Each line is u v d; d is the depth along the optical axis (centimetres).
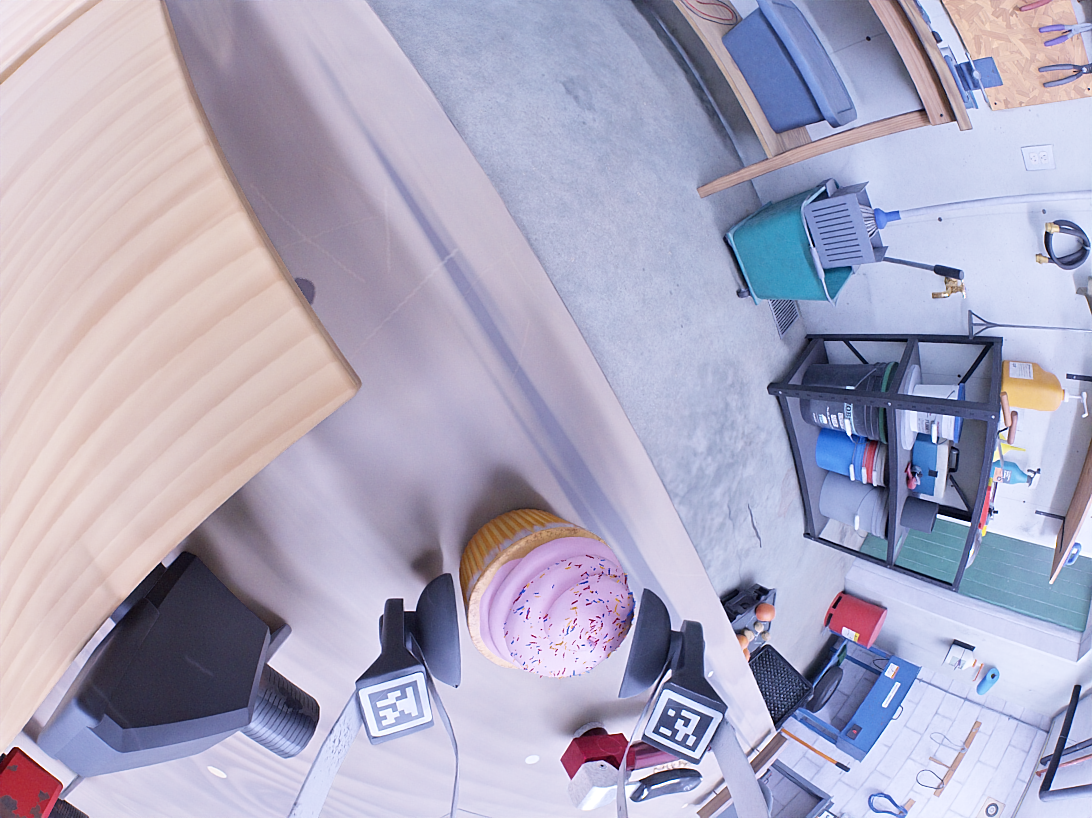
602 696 18.8
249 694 6.4
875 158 80.3
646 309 107.9
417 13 70.3
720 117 116.8
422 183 12.5
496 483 14.9
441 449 13.8
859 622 182.1
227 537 10.7
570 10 87.9
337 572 12.5
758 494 141.7
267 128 9.8
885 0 28.1
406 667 8.2
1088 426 38.0
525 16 82.5
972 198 57.8
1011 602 94.2
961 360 88.2
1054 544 56.1
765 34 62.8
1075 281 32.7
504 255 14.1
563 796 19.1
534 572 11.3
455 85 78.4
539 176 90.5
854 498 137.1
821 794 112.5
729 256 121.9
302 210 10.9
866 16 47.9
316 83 10.2
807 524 166.9
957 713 105.0
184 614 6.4
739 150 120.8
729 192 120.4
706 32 72.1
